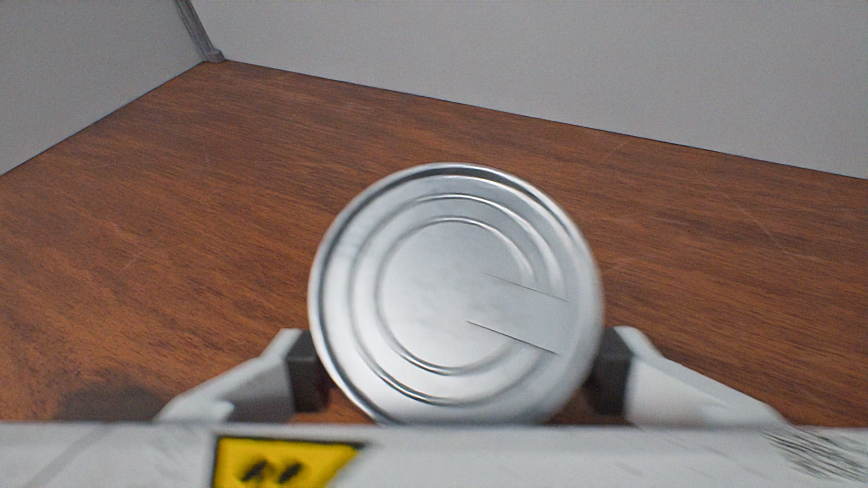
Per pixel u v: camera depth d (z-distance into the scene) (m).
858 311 0.303
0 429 0.069
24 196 0.495
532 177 0.437
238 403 0.090
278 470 0.057
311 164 0.488
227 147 0.529
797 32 0.339
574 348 0.099
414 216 0.112
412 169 0.113
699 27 0.368
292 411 0.104
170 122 0.587
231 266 0.388
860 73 0.338
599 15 0.398
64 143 0.573
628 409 0.099
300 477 0.056
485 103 0.533
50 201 0.484
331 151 0.503
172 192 0.475
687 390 0.084
